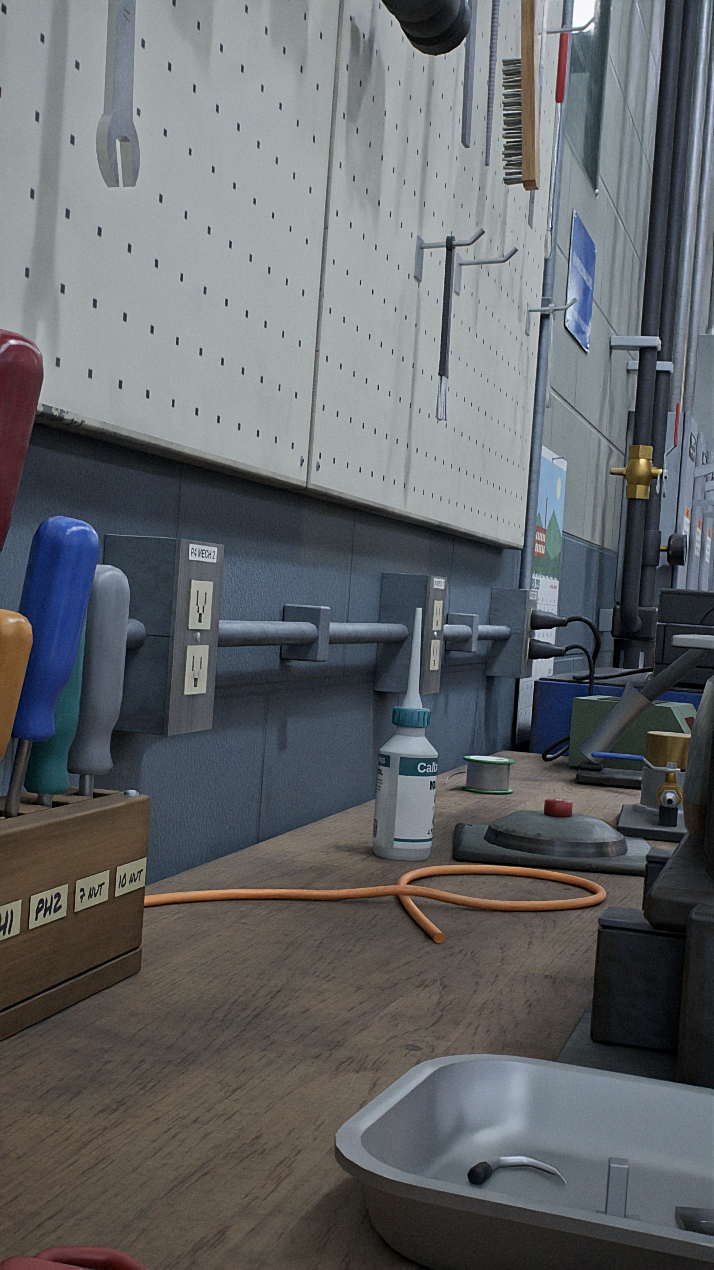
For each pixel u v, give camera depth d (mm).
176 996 731
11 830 637
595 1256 424
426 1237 442
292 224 1124
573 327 2489
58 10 774
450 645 1803
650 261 2908
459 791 1621
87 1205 479
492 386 1823
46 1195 485
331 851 1180
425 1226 441
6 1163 509
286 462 1150
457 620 1800
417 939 892
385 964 825
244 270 1040
